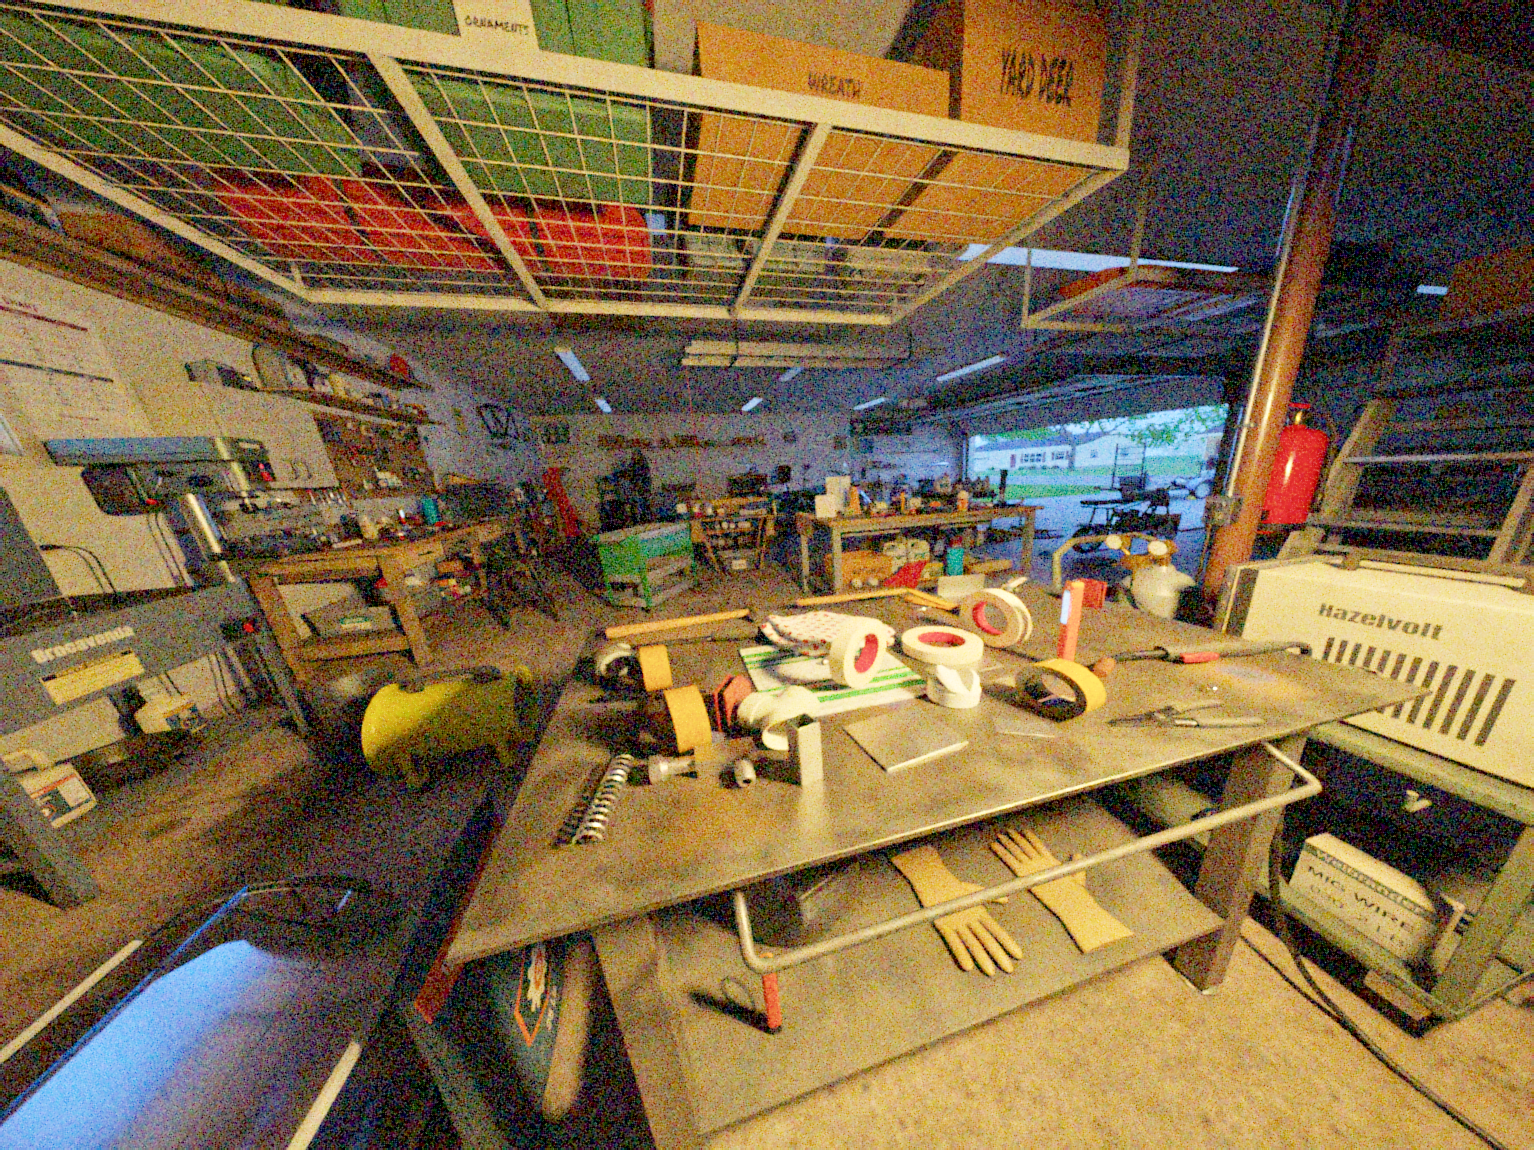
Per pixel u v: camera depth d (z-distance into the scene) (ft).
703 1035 2.047
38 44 2.366
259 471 5.729
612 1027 2.619
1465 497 6.142
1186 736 1.633
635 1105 2.289
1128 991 2.676
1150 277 6.122
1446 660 2.220
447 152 3.136
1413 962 2.443
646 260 5.251
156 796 4.184
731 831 1.296
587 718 1.952
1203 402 18.620
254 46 2.539
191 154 3.169
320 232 4.358
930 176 3.887
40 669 3.552
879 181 3.827
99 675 3.899
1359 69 3.180
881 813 1.337
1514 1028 2.426
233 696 6.721
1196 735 1.636
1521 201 7.561
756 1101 1.824
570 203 4.671
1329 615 2.594
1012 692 2.002
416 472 12.353
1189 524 20.065
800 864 1.182
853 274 5.813
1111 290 6.668
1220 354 14.749
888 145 3.404
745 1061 1.950
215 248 4.266
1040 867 2.755
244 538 5.704
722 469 29.874
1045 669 1.782
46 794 3.739
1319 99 3.287
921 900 2.603
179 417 6.265
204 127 2.944
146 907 3.537
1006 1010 2.088
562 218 4.689
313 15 2.301
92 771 4.552
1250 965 2.782
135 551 5.789
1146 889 2.637
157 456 5.223
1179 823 3.469
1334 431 3.941
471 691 4.915
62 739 4.845
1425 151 6.141
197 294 6.209
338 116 3.177
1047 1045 2.447
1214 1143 2.073
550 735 1.834
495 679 5.085
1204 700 1.813
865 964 2.309
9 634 4.449
